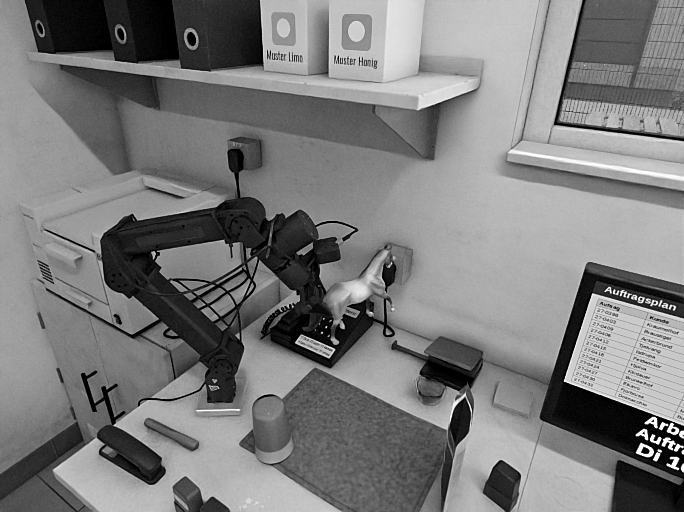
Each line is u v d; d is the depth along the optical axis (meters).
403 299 1.211
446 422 0.966
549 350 1.041
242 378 1.068
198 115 1.360
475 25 0.867
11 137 1.308
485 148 0.945
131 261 0.833
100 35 1.192
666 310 0.649
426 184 1.048
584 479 0.854
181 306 0.884
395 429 0.942
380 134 1.062
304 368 1.103
